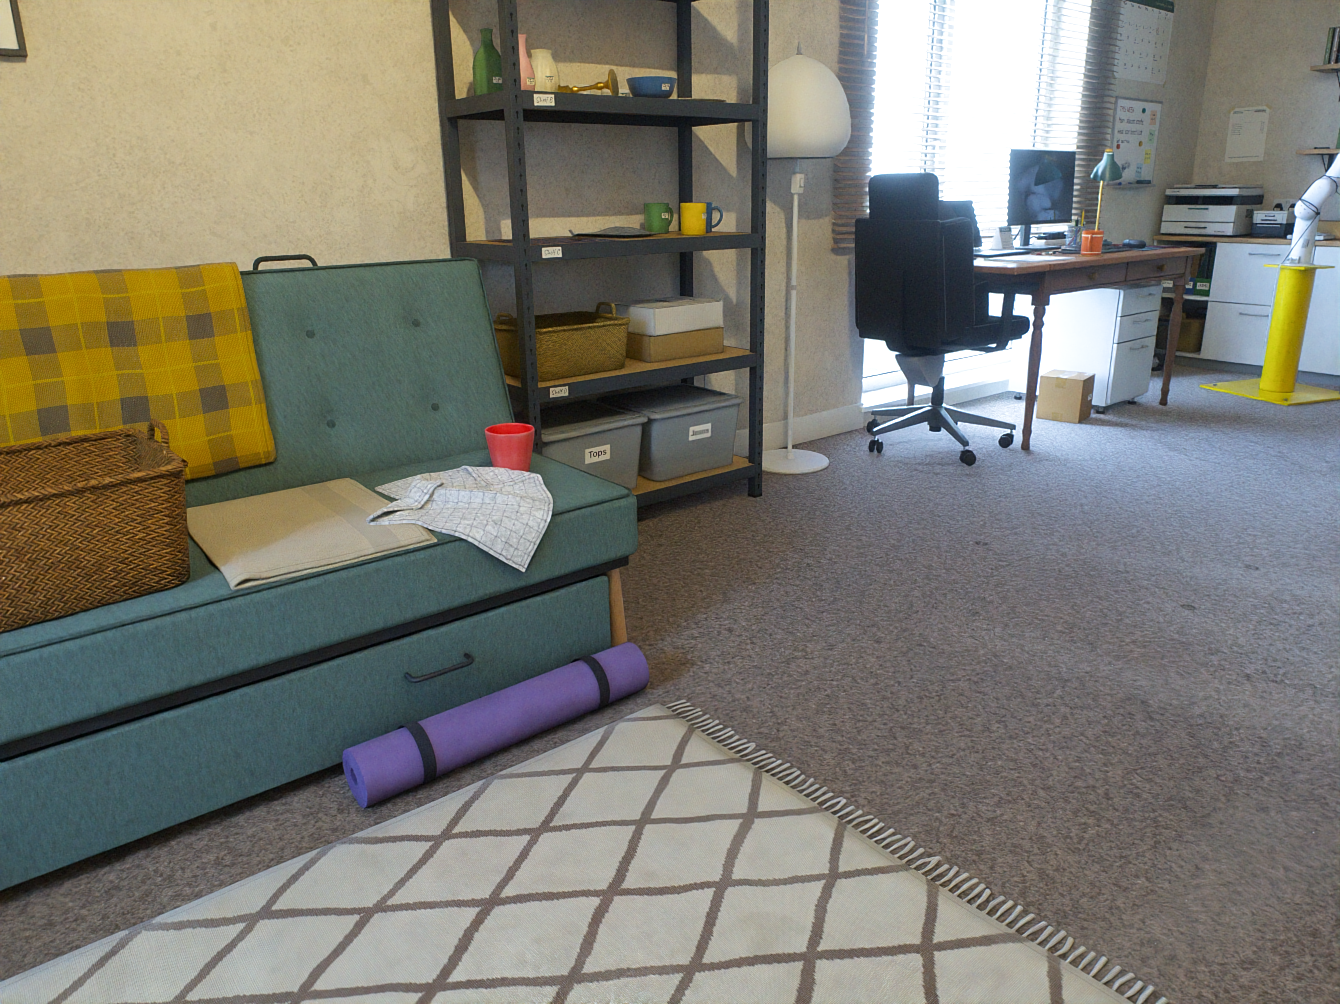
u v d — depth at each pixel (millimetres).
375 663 1670
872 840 1508
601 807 1600
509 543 1766
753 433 3156
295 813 1601
